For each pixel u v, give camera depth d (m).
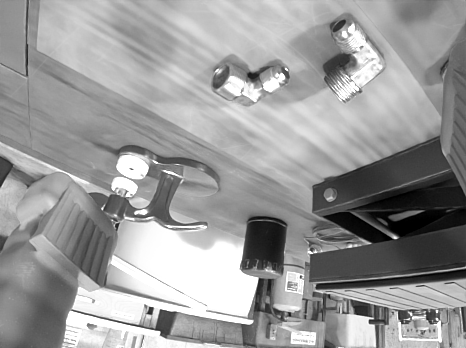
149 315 1.339
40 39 0.201
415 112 0.205
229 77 0.184
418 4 0.134
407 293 0.223
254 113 0.246
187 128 0.283
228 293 0.627
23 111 0.303
